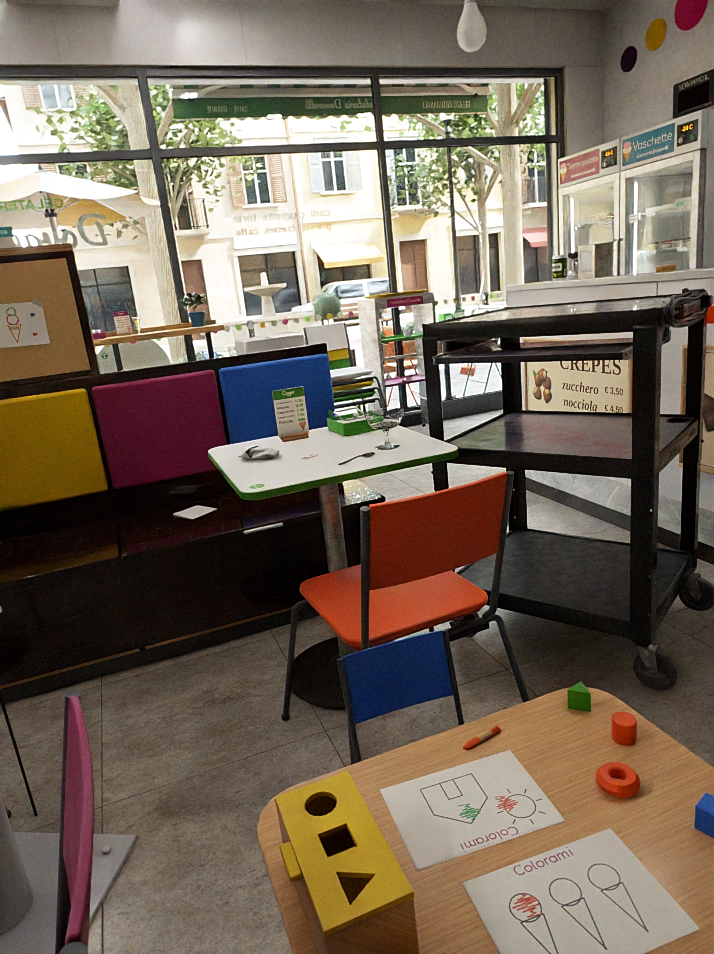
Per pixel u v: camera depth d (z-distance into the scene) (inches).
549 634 86.18
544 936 27.96
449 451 67.46
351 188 996.30
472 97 253.86
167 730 75.34
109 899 54.30
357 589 65.09
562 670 78.17
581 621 75.67
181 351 578.23
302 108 232.60
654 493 66.09
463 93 249.86
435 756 39.32
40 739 76.33
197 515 96.26
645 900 29.03
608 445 74.01
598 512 122.66
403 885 26.92
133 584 85.83
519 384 95.84
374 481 163.18
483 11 197.45
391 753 39.99
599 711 41.63
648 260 190.24
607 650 81.16
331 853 32.96
